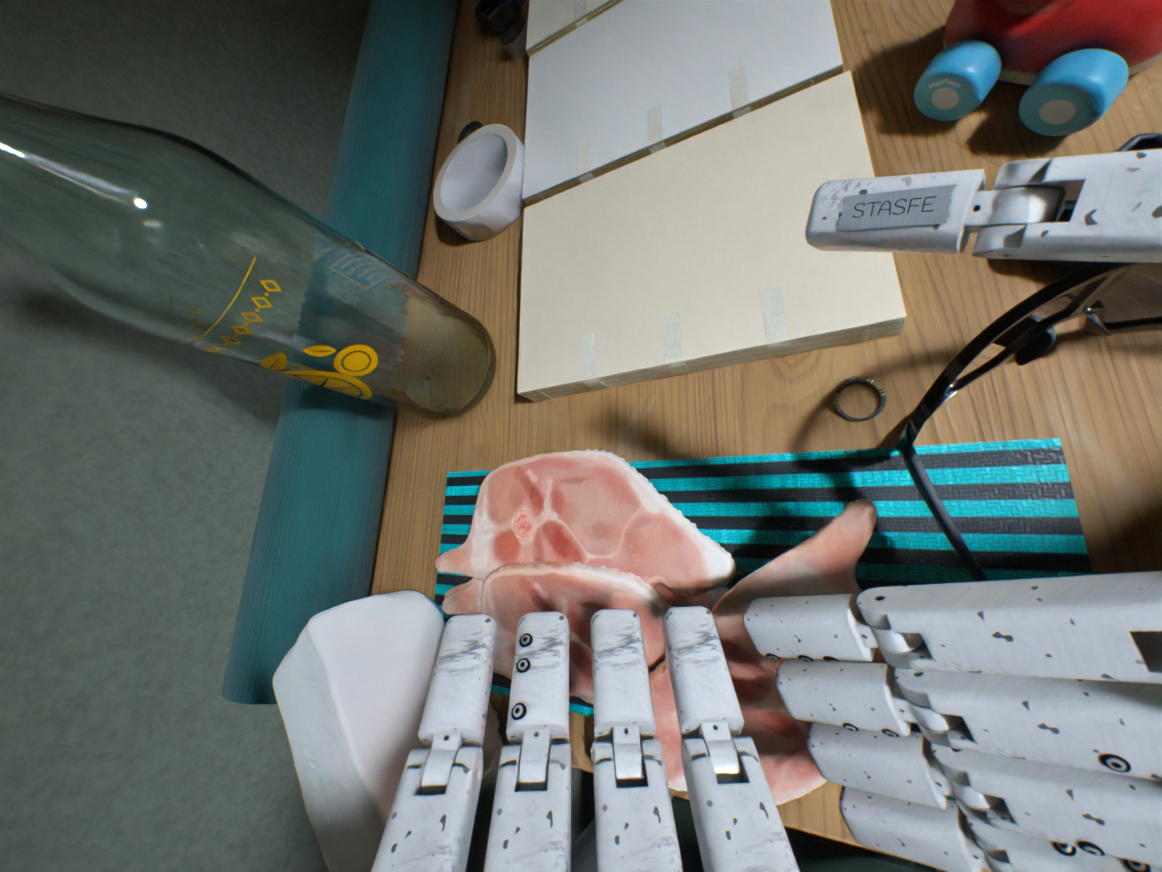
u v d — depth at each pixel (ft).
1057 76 0.584
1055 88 0.590
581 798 2.382
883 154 0.767
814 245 0.332
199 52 1.185
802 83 0.805
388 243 1.155
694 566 0.669
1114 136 0.621
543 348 0.944
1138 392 0.551
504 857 0.253
